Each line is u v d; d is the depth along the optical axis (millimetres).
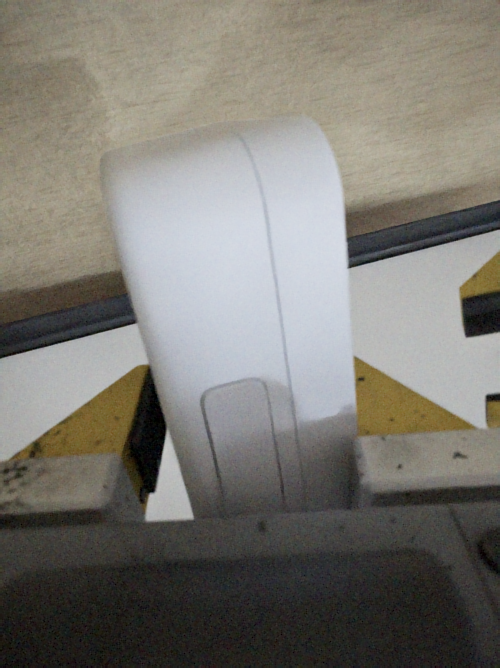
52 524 81
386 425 89
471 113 377
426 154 404
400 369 371
